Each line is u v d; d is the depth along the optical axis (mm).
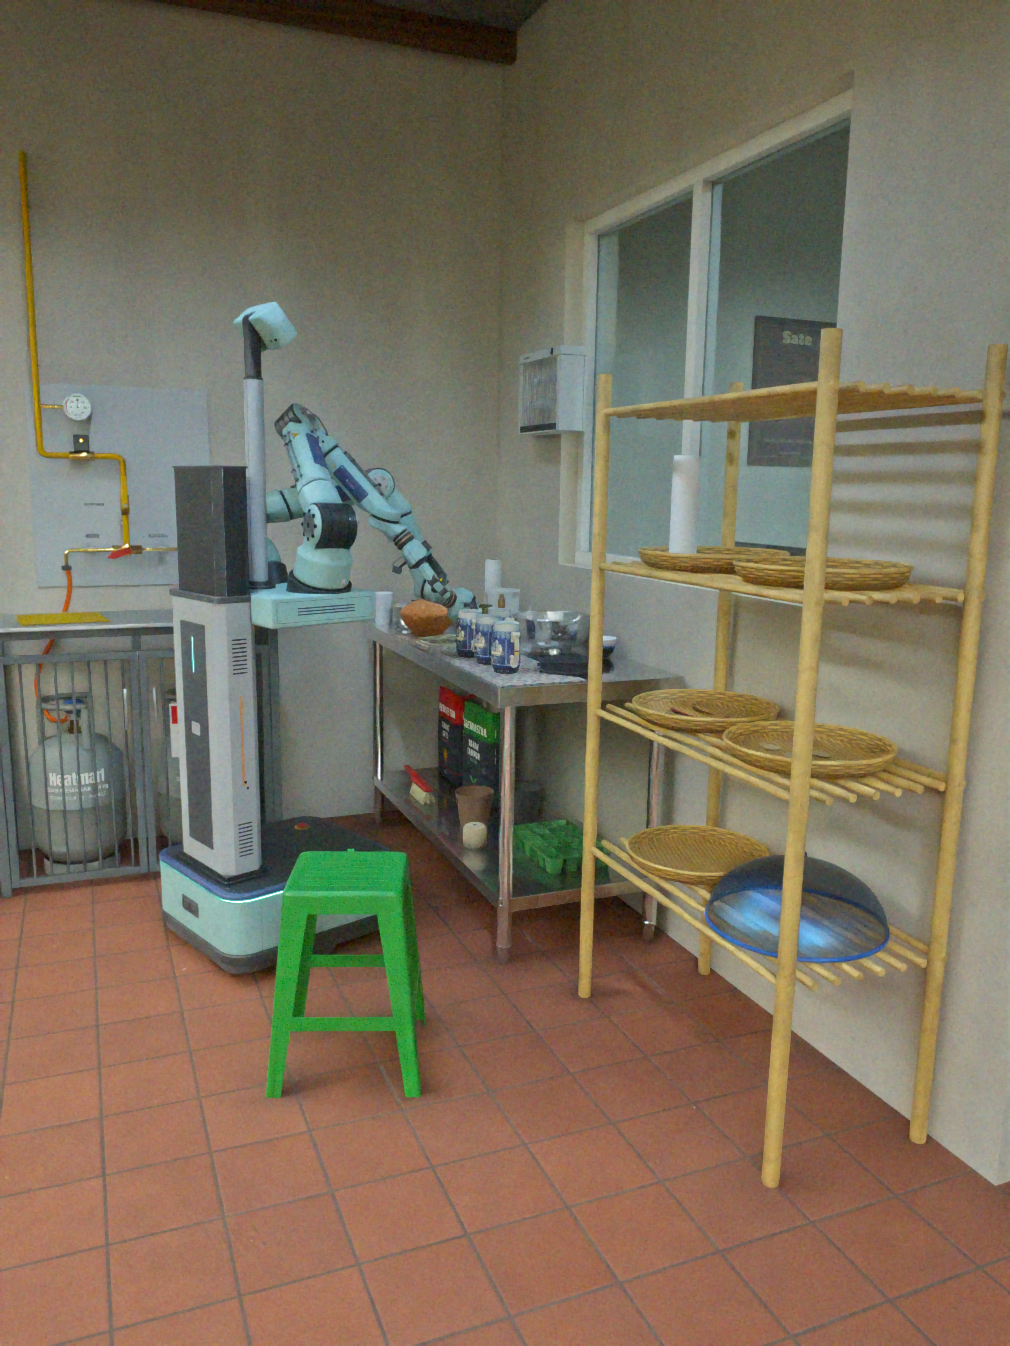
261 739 3821
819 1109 2216
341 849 3013
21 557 3527
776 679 2524
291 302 3713
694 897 2930
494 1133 2119
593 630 2510
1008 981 1922
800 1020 2511
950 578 1998
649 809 2967
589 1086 2291
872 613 2203
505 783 2763
